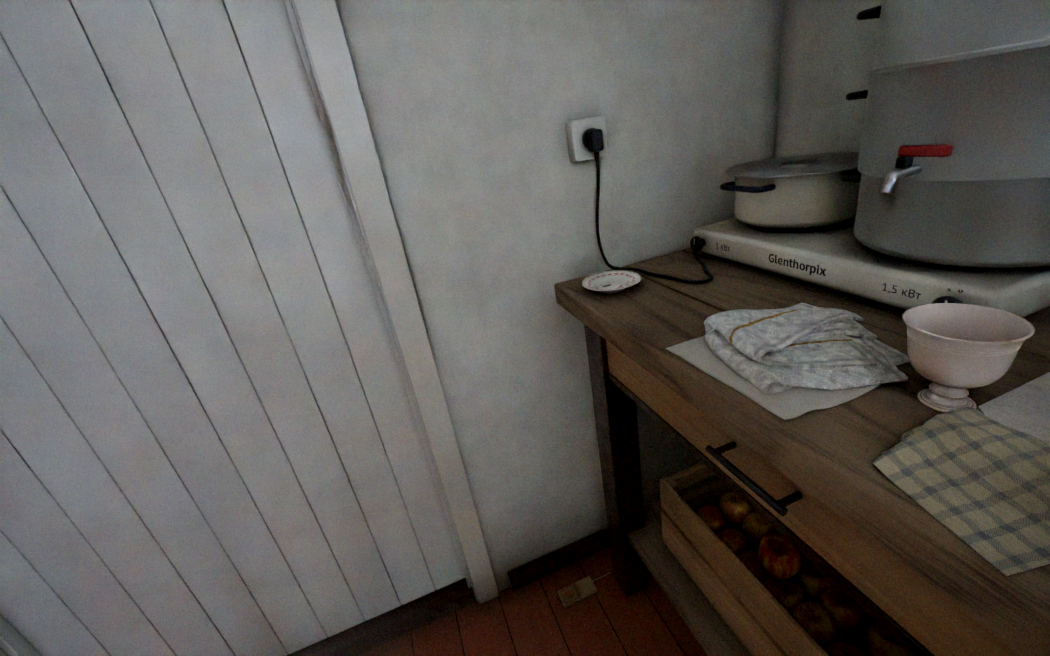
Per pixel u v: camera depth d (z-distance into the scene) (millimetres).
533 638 1103
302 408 949
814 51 910
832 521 448
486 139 825
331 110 716
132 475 876
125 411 835
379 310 938
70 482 842
